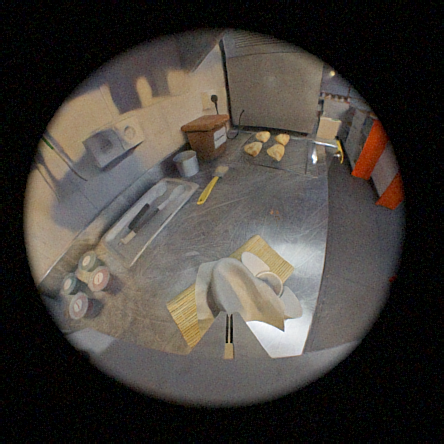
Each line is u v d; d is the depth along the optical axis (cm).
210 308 23.5
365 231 114.0
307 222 32.9
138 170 46.4
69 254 30.6
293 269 25.6
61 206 27.9
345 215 131.4
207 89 59.2
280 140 55.3
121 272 31.3
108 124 31.8
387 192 114.6
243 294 21.1
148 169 49.0
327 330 73.3
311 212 34.6
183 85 47.2
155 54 32.0
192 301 24.8
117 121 33.7
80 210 32.9
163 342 20.9
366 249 102.5
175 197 45.3
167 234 37.1
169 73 39.8
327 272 100.1
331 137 62.6
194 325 22.0
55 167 24.1
